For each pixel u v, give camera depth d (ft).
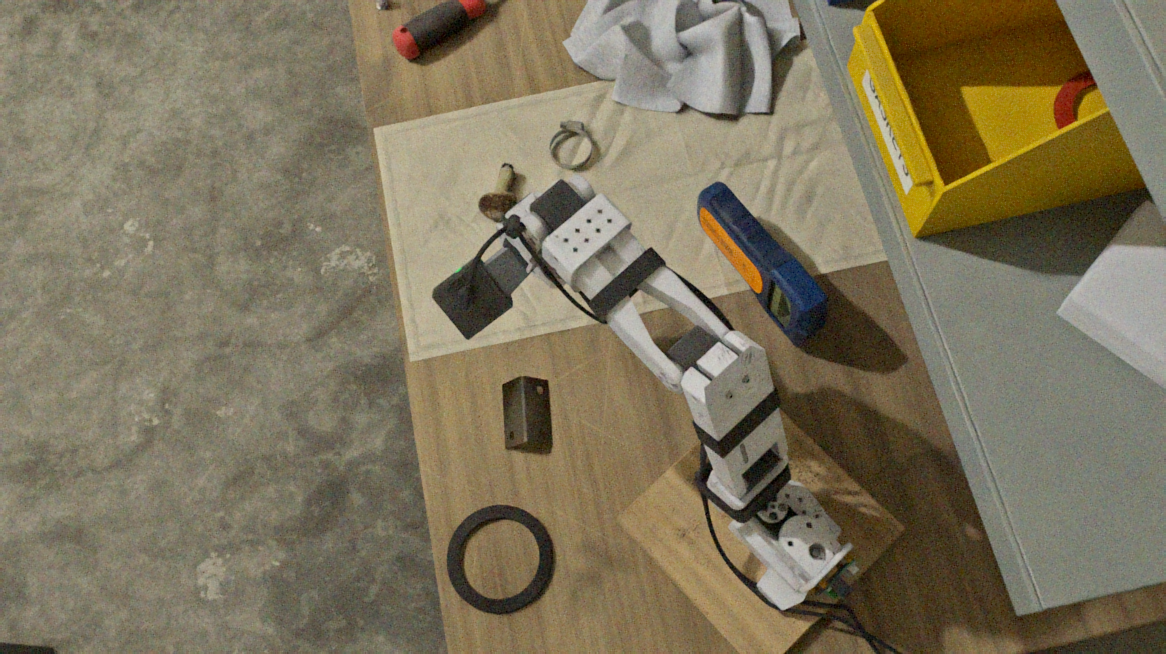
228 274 6.263
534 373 2.868
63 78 6.888
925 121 2.155
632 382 2.843
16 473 5.851
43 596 5.577
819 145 3.093
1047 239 2.052
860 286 2.916
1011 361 1.960
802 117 3.134
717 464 2.187
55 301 6.254
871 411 2.776
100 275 6.306
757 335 2.876
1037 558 1.820
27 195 6.553
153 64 6.893
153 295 6.235
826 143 3.095
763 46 3.134
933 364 2.024
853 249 2.958
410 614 5.440
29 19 7.094
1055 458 1.886
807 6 2.327
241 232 6.369
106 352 6.108
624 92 3.158
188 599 5.530
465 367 2.885
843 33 2.265
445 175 3.121
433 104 3.224
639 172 3.090
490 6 3.358
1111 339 1.916
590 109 3.184
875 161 2.143
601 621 2.605
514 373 2.871
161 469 5.815
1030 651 2.529
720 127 3.135
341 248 6.290
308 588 5.520
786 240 2.979
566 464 2.764
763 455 2.251
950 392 1.966
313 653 5.390
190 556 5.618
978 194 1.924
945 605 2.577
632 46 3.084
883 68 1.994
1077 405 1.921
